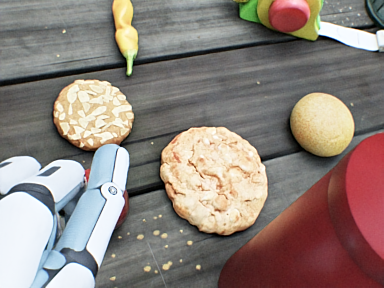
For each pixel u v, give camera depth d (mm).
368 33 595
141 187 421
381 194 238
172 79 480
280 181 463
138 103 457
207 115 473
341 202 247
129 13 481
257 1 522
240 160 432
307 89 525
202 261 406
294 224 293
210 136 438
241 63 515
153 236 404
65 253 192
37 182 196
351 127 477
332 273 267
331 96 488
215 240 418
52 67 447
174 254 402
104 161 228
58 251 194
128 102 454
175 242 407
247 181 429
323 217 263
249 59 521
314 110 470
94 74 457
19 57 442
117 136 420
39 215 181
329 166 488
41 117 422
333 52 562
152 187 426
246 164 430
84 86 430
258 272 331
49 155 409
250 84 506
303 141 474
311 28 543
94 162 230
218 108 481
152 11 511
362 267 246
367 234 236
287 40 558
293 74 529
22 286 165
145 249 397
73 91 424
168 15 515
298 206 298
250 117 487
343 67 556
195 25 520
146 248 397
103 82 439
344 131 469
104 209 210
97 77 456
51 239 186
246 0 524
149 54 485
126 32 468
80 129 410
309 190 297
